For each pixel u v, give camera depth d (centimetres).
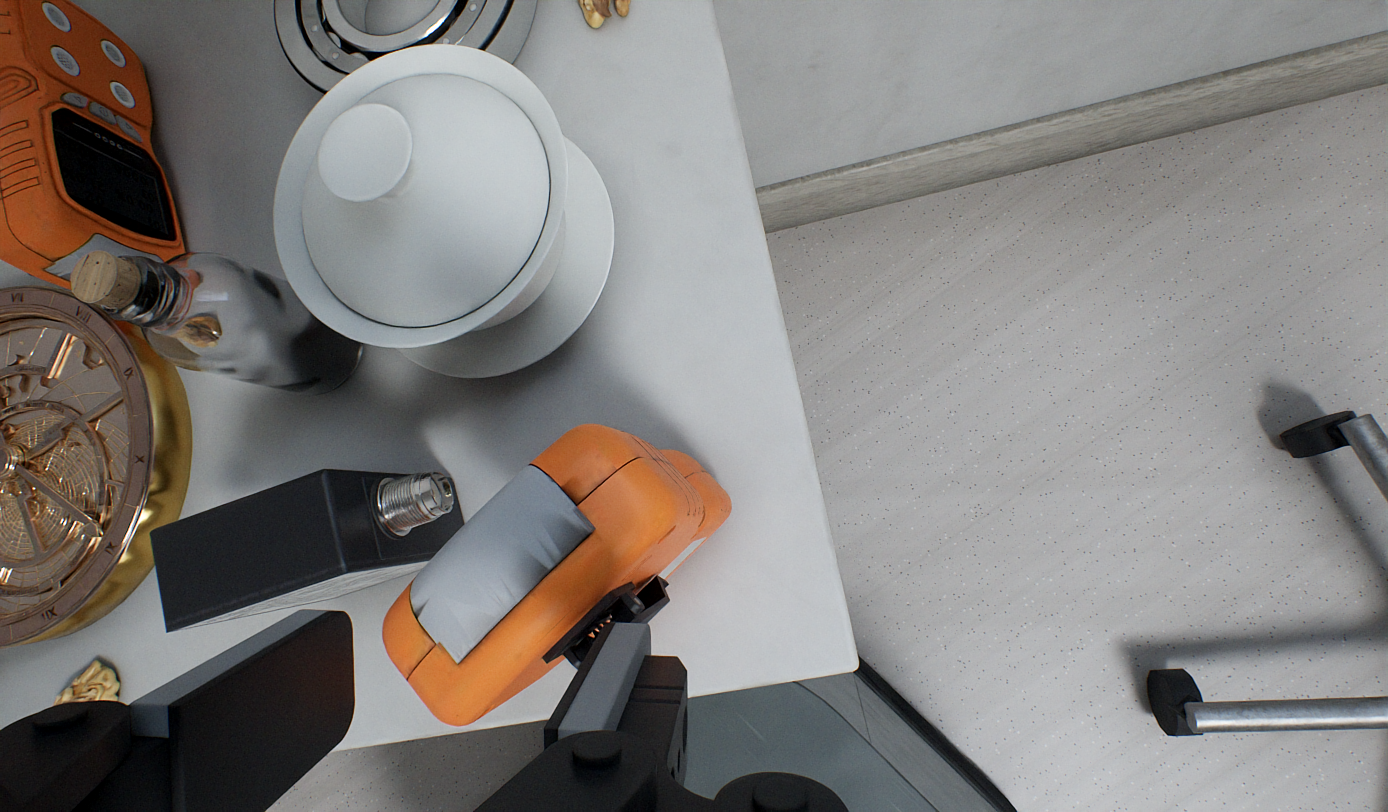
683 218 28.2
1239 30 62.9
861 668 74.6
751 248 27.5
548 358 28.3
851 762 48.3
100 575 28.2
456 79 23.1
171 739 8.7
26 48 27.3
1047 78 65.0
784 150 69.2
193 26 33.8
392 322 22.8
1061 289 79.0
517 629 13.8
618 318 28.0
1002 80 63.9
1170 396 75.5
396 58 23.9
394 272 21.8
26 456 30.3
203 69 33.3
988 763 73.5
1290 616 70.8
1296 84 72.4
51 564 29.5
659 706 9.5
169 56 33.7
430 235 21.5
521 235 22.1
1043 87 66.4
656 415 27.2
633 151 29.0
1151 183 79.0
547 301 27.5
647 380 27.5
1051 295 79.1
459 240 21.6
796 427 26.3
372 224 21.8
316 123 24.2
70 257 26.6
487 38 28.4
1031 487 76.6
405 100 22.5
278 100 32.3
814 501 25.8
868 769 48.1
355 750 85.1
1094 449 76.1
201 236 32.0
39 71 27.4
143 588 29.9
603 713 8.5
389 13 32.0
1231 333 75.4
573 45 30.1
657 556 16.8
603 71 29.7
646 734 8.8
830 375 82.0
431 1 31.7
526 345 27.1
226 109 32.7
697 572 26.1
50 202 25.7
